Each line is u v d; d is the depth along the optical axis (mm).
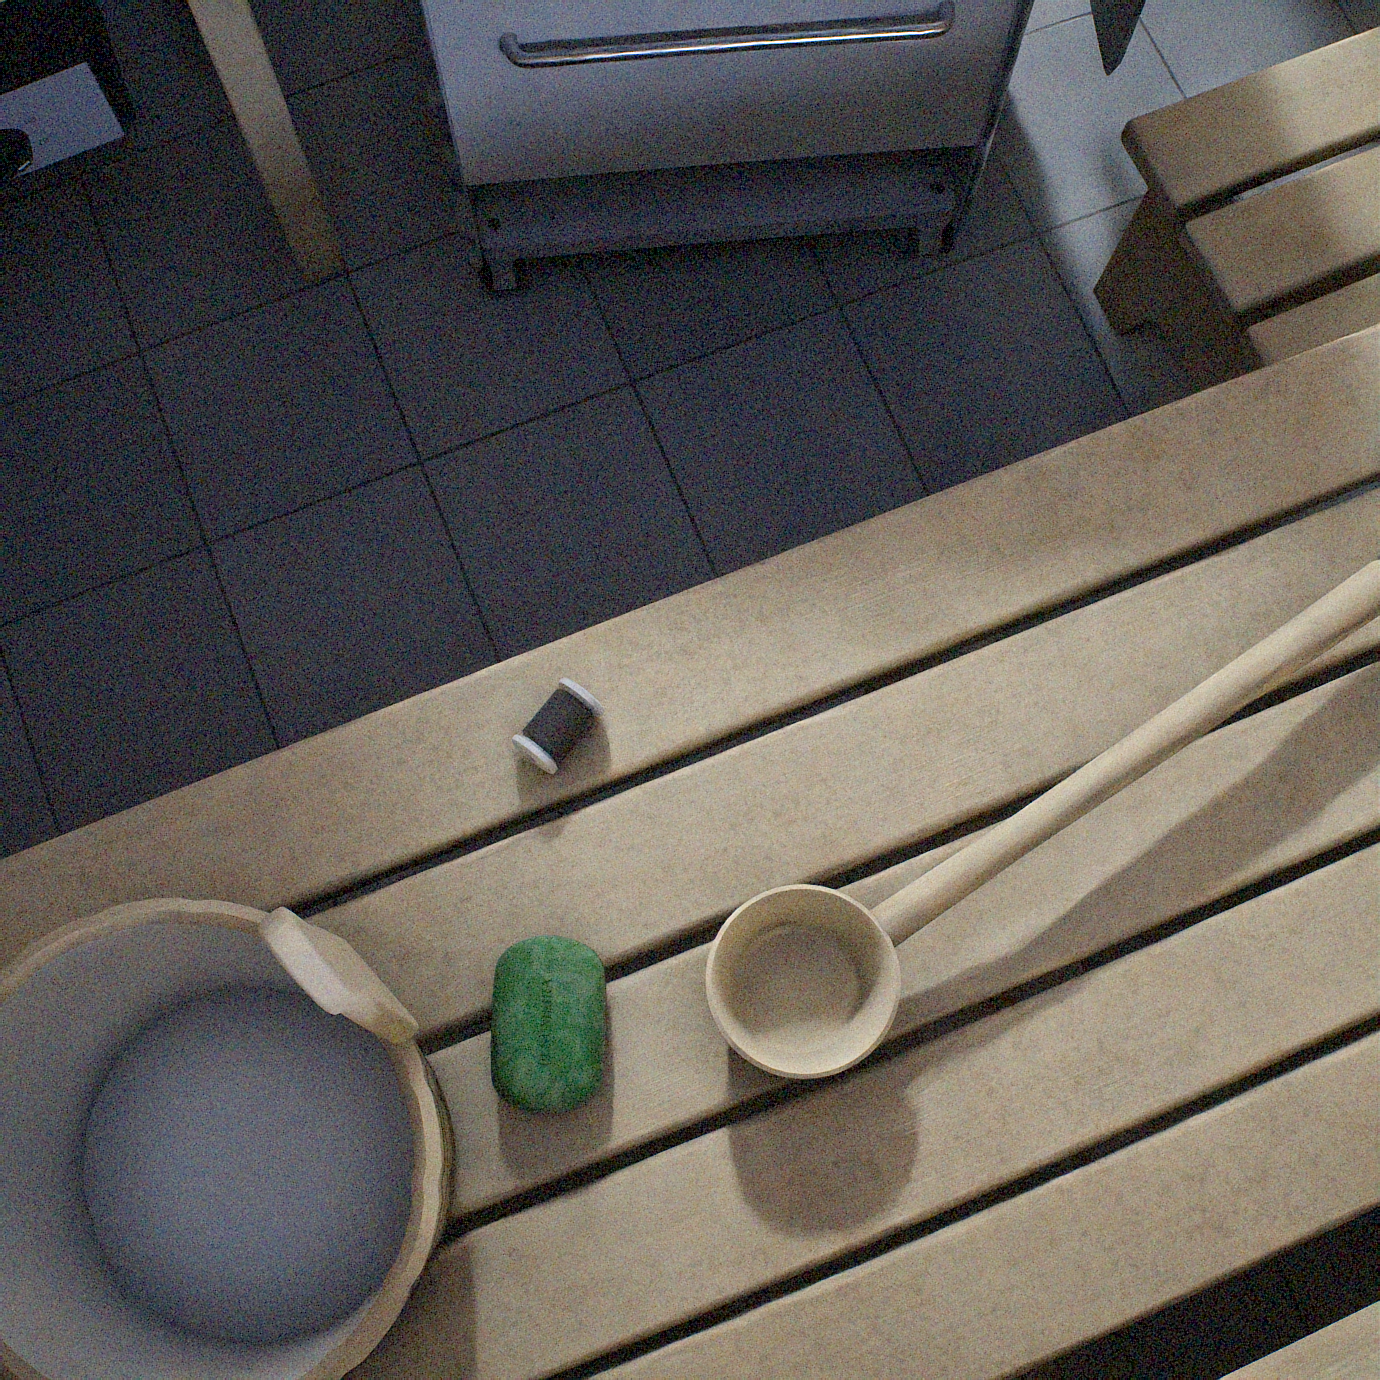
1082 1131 895
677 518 1573
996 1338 871
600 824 930
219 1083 882
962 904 923
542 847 927
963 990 912
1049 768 940
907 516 973
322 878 922
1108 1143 922
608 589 1557
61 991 778
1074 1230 884
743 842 929
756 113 1345
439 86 1257
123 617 1546
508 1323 870
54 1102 834
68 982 777
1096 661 954
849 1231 883
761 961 907
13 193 1645
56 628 1543
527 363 1607
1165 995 912
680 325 1617
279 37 1687
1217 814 935
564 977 880
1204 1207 887
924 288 1629
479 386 1601
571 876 924
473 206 1471
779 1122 895
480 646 1543
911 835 932
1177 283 1459
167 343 1608
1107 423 1600
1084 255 1640
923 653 957
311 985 602
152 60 1680
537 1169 888
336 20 1692
